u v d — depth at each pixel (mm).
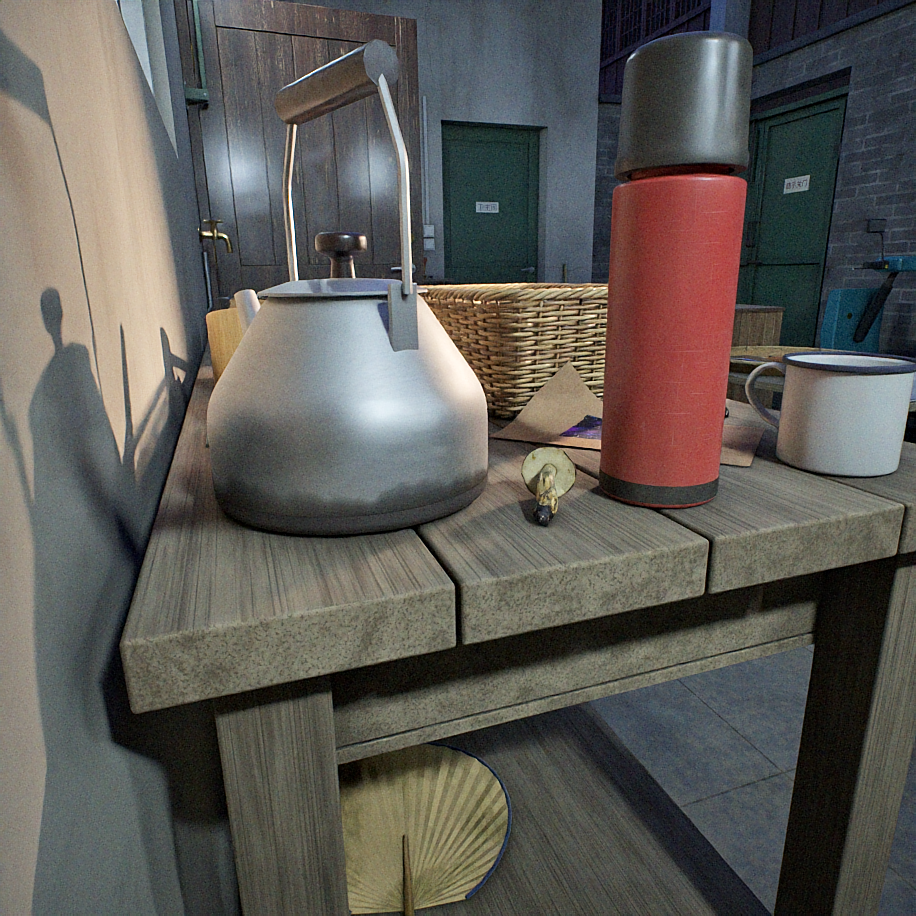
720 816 1179
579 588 335
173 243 1125
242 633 280
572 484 421
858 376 437
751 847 1115
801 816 594
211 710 874
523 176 5356
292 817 359
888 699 517
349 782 903
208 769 756
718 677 1582
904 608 494
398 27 2986
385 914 723
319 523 358
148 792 402
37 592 241
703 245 357
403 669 430
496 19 4820
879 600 496
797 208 4228
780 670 1606
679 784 1254
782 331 4447
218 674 281
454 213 5239
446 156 5110
